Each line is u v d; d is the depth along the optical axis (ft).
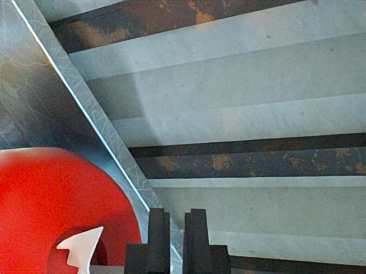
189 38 1.580
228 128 1.565
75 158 1.212
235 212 1.836
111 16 1.462
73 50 1.612
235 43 1.513
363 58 1.302
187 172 1.682
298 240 1.697
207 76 1.582
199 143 1.656
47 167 1.156
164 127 1.693
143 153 1.763
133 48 1.710
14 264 1.083
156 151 1.735
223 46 1.539
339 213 1.616
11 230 1.088
